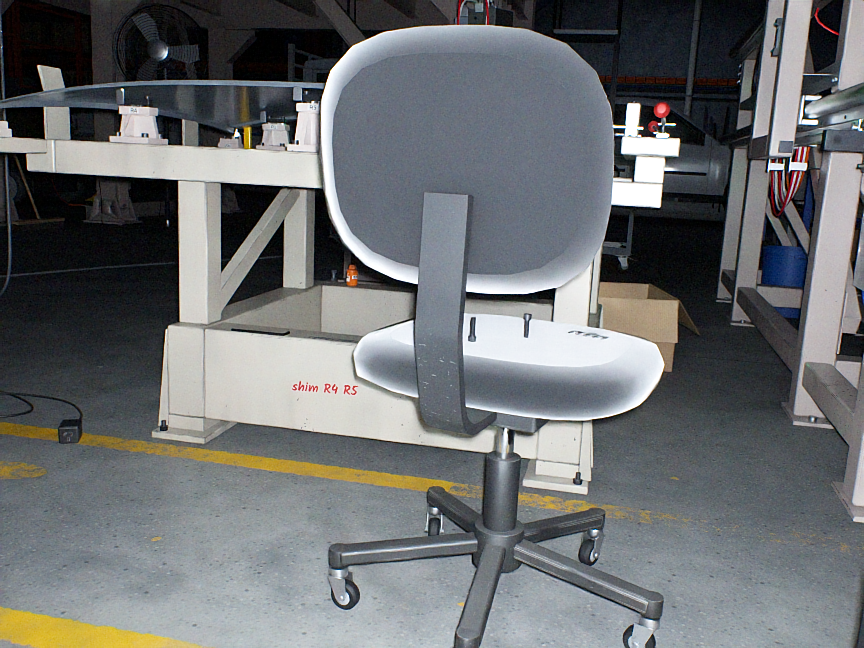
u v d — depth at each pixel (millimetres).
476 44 969
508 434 1344
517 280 1047
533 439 1934
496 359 1169
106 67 7539
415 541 1380
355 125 1066
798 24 2464
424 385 1093
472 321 1270
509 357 1185
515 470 1349
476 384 1135
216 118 2812
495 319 1467
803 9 2454
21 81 9150
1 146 1856
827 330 2526
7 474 1871
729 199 4841
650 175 1720
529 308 2711
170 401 2134
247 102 2585
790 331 3030
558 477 1936
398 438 2010
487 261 1050
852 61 2379
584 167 958
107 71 7544
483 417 1173
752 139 2938
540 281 1038
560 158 966
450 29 985
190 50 6884
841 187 2445
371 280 4714
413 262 1097
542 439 1929
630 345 1306
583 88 936
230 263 2315
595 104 938
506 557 1359
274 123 2739
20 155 9336
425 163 1042
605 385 1117
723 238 4895
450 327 1045
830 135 1895
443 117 1011
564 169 968
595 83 934
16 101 1946
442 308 1047
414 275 1113
